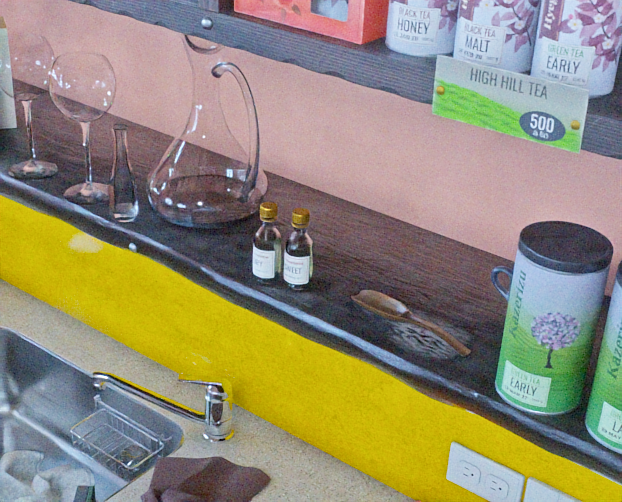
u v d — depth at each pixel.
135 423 1.769
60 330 1.955
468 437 1.465
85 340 1.929
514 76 0.861
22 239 2.012
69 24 1.698
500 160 1.274
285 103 1.463
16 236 2.021
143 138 1.623
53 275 1.989
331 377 1.599
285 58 1.013
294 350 1.630
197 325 1.763
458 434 1.475
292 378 1.657
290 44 1.003
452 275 1.274
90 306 1.947
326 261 1.290
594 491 1.359
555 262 0.945
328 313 1.178
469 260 1.311
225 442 1.682
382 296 1.198
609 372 0.959
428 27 0.934
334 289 1.228
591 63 0.847
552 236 0.990
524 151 1.248
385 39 0.993
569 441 1.003
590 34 0.836
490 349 1.128
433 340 1.138
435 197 1.357
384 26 0.996
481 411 1.062
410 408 1.516
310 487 1.595
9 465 1.815
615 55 0.856
